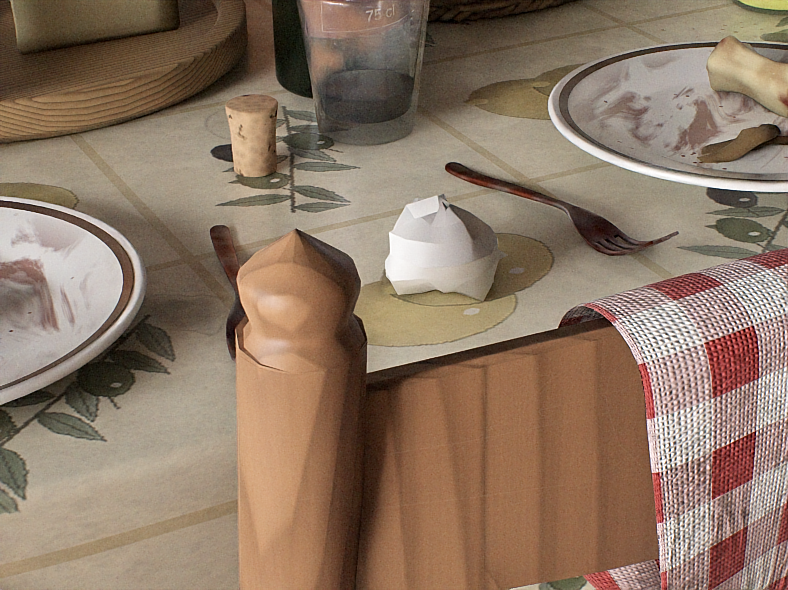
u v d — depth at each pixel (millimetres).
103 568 596
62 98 841
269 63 949
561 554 455
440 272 667
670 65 896
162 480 592
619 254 714
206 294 697
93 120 853
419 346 654
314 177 804
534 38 978
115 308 653
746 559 463
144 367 644
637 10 1020
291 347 392
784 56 899
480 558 448
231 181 802
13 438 601
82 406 619
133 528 595
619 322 428
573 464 443
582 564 459
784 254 453
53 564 587
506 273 709
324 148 836
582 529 453
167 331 669
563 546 454
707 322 429
